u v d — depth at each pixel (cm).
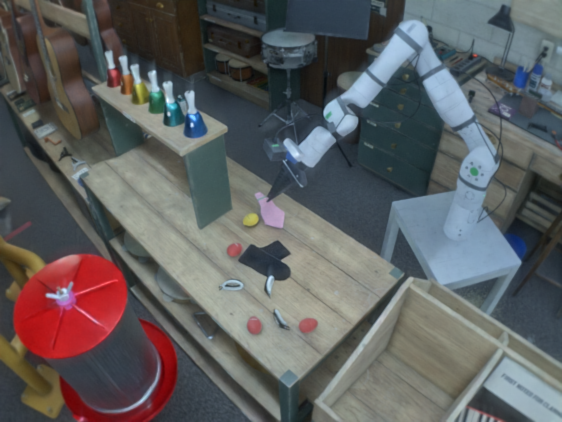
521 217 225.9
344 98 119.6
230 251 127.8
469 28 223.2
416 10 242.6
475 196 118.4
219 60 374.0
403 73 222.2
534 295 211.2
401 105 231.8
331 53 313.9
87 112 161.6
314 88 347.9
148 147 174.2
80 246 246.1
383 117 249.5
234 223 140.9
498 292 135.1
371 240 245.8
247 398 169.1
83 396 132.1
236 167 162.6
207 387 182.7
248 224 137.9
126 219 143.3
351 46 296.3
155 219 143.0
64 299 115.0
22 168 307.1
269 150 119.8
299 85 357.1
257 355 106.2
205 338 150.3
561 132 169.4
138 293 209.2
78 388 125.3
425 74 113.6
